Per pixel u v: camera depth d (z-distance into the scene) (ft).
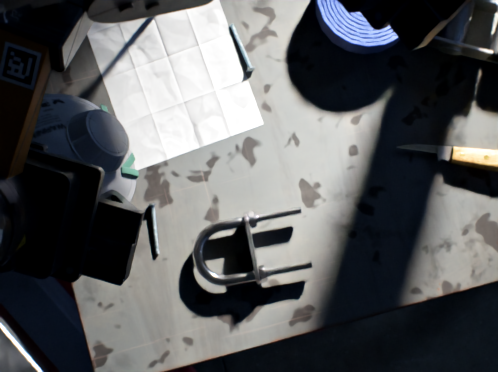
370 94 2.437
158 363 2.406
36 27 1.322
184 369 4.402
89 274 1.599
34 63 1.330
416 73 2.439
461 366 4.855
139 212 1.599
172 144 2.428
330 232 2.422
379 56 2.441
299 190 2.426
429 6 1.461
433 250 2.421
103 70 2.435
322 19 2.353
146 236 2.419
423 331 4.861
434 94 2.437
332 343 4.857
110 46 2.438
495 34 2.361
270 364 4.851
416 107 2.436
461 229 2.423
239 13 2.444
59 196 1.518
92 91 2.434
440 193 2.427
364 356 4.855
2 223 1.306
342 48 2.439
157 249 2.408
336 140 2.431
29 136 1.413
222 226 2.367
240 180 2.426
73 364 4.030
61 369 4.029
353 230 2.422
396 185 2.427
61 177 1.511
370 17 1.477
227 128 2.430
